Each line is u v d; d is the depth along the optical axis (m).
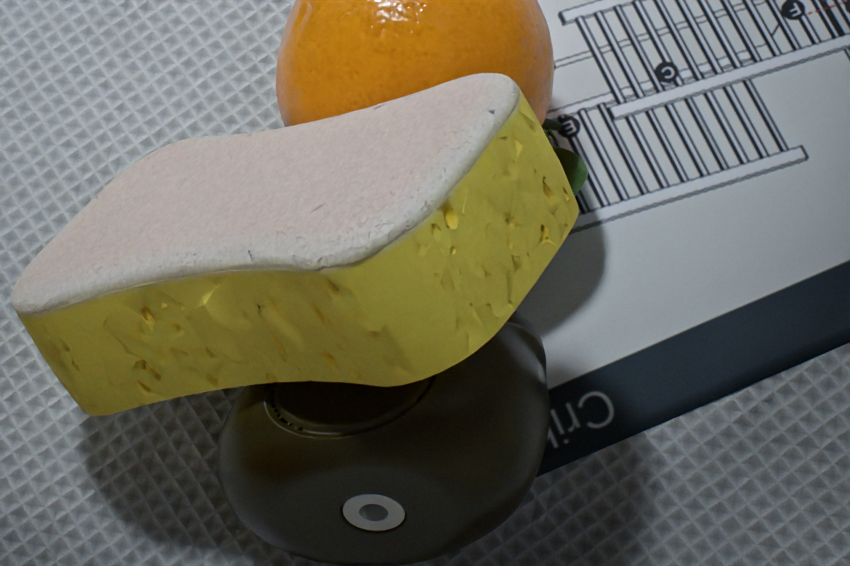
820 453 0.571
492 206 0.500
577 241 0.610
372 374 0.499
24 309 0.559
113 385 0.558
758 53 0.627
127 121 0.654
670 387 0.586
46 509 0.602
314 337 0.508
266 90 0.650
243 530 0.589
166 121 0.651
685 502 0.572
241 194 0.544
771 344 0.587
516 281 0.502
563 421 0.587
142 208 0.573
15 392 0.619
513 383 0.535
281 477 0.536
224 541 0.589
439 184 0.490
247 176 0.553
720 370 0.586
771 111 0.618
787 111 0.617
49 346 0.561
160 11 0.669
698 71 0.628
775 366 0.584
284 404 0.537
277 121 0.645
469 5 0.567
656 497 0.573
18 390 0.619
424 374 0.492
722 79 0.625
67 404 0.615
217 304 0.525
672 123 0.622
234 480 0.547
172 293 0.533
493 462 0.529
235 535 0.589
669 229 0.607
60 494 0.603
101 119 0.656
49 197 0.646
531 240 0.509
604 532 0.572
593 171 0.619
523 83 0.572
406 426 0.523
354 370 0.505
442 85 0.541
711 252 0.602
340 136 0.545
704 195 0.610
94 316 0.549
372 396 0.532
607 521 0.573
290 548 0.556
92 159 0.650
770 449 0.574
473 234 0.493
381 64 0.561
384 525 0.544
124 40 0.667
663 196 0.612
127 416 0.610
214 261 0.519
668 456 0.578
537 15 0.584
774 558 0.561
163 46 0.663
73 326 0.553
